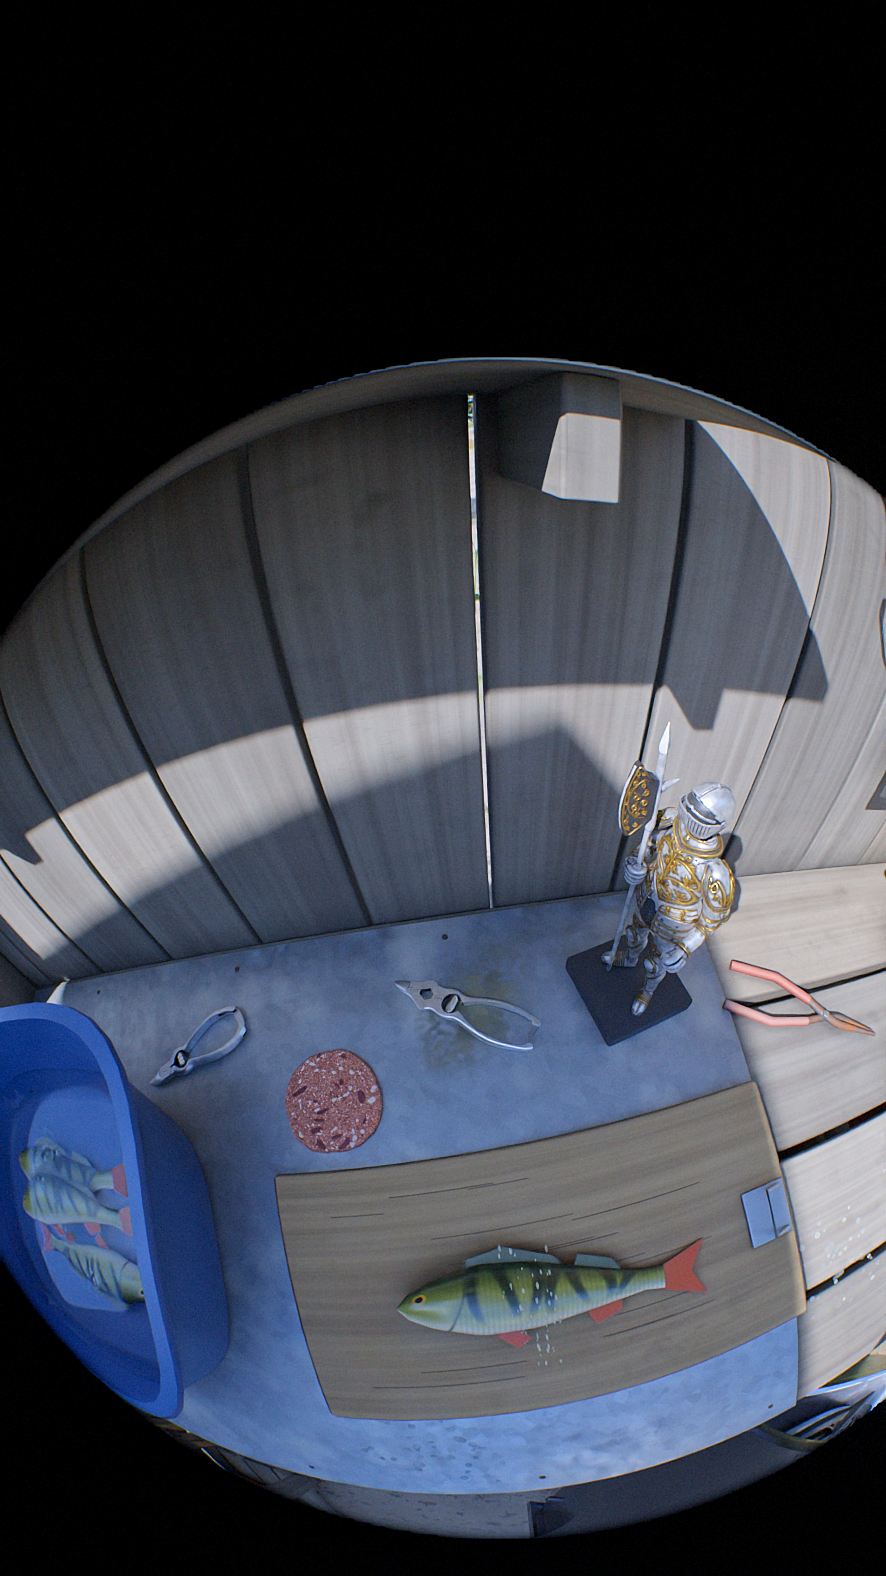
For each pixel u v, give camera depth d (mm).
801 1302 272
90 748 234
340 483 148
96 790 266
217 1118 382
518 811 390
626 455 147
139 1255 189
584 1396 251
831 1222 322
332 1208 333
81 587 123
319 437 112
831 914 484
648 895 326
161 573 154
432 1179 348
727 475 148
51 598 107
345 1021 431
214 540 152
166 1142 301
